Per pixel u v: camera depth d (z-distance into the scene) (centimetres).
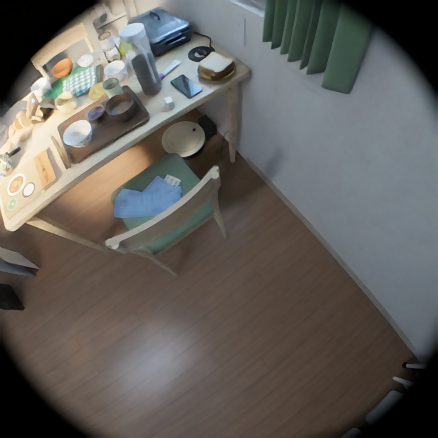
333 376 109.6
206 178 66.0
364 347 113.1
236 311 124.2
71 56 183.8
